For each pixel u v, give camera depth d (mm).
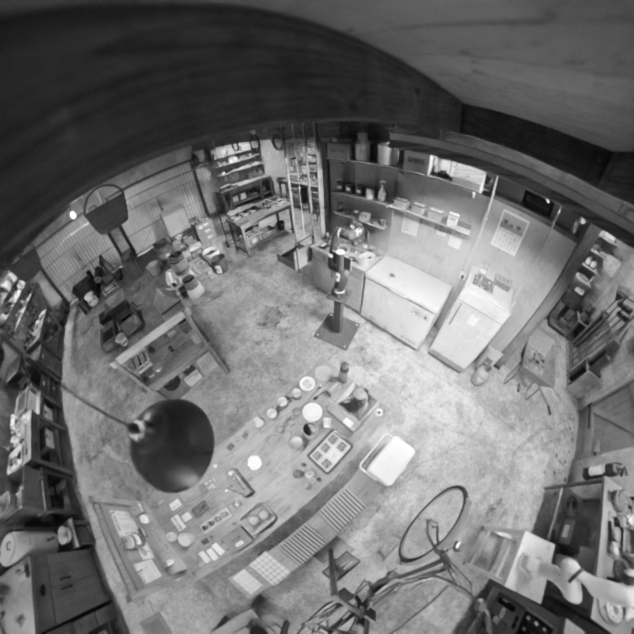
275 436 1556
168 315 2976
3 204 73
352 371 2682
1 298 1912
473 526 1127
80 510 1283
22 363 1861
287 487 1276
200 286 3984
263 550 1338
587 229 795
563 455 1173
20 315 2472
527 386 2008
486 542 941
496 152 1172
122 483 1718
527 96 230
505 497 1205
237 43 136
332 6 114
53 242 3585
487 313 1702
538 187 473
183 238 4708
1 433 1039
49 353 2765
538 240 1294
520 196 1323
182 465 430
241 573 932
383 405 1632
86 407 2445
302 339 3110
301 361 2865
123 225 5066
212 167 6061
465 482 1506
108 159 138
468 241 1952
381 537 1329
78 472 1671
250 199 7213
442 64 252
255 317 3494
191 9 80
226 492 1255
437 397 2264
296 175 5710
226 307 3727
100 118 107
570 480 911
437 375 2458
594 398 1196
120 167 152
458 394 2227
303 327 3258
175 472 415
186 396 2618
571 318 2258
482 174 1326
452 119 633
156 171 4924
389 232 2717
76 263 4404
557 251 1160
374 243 3018
